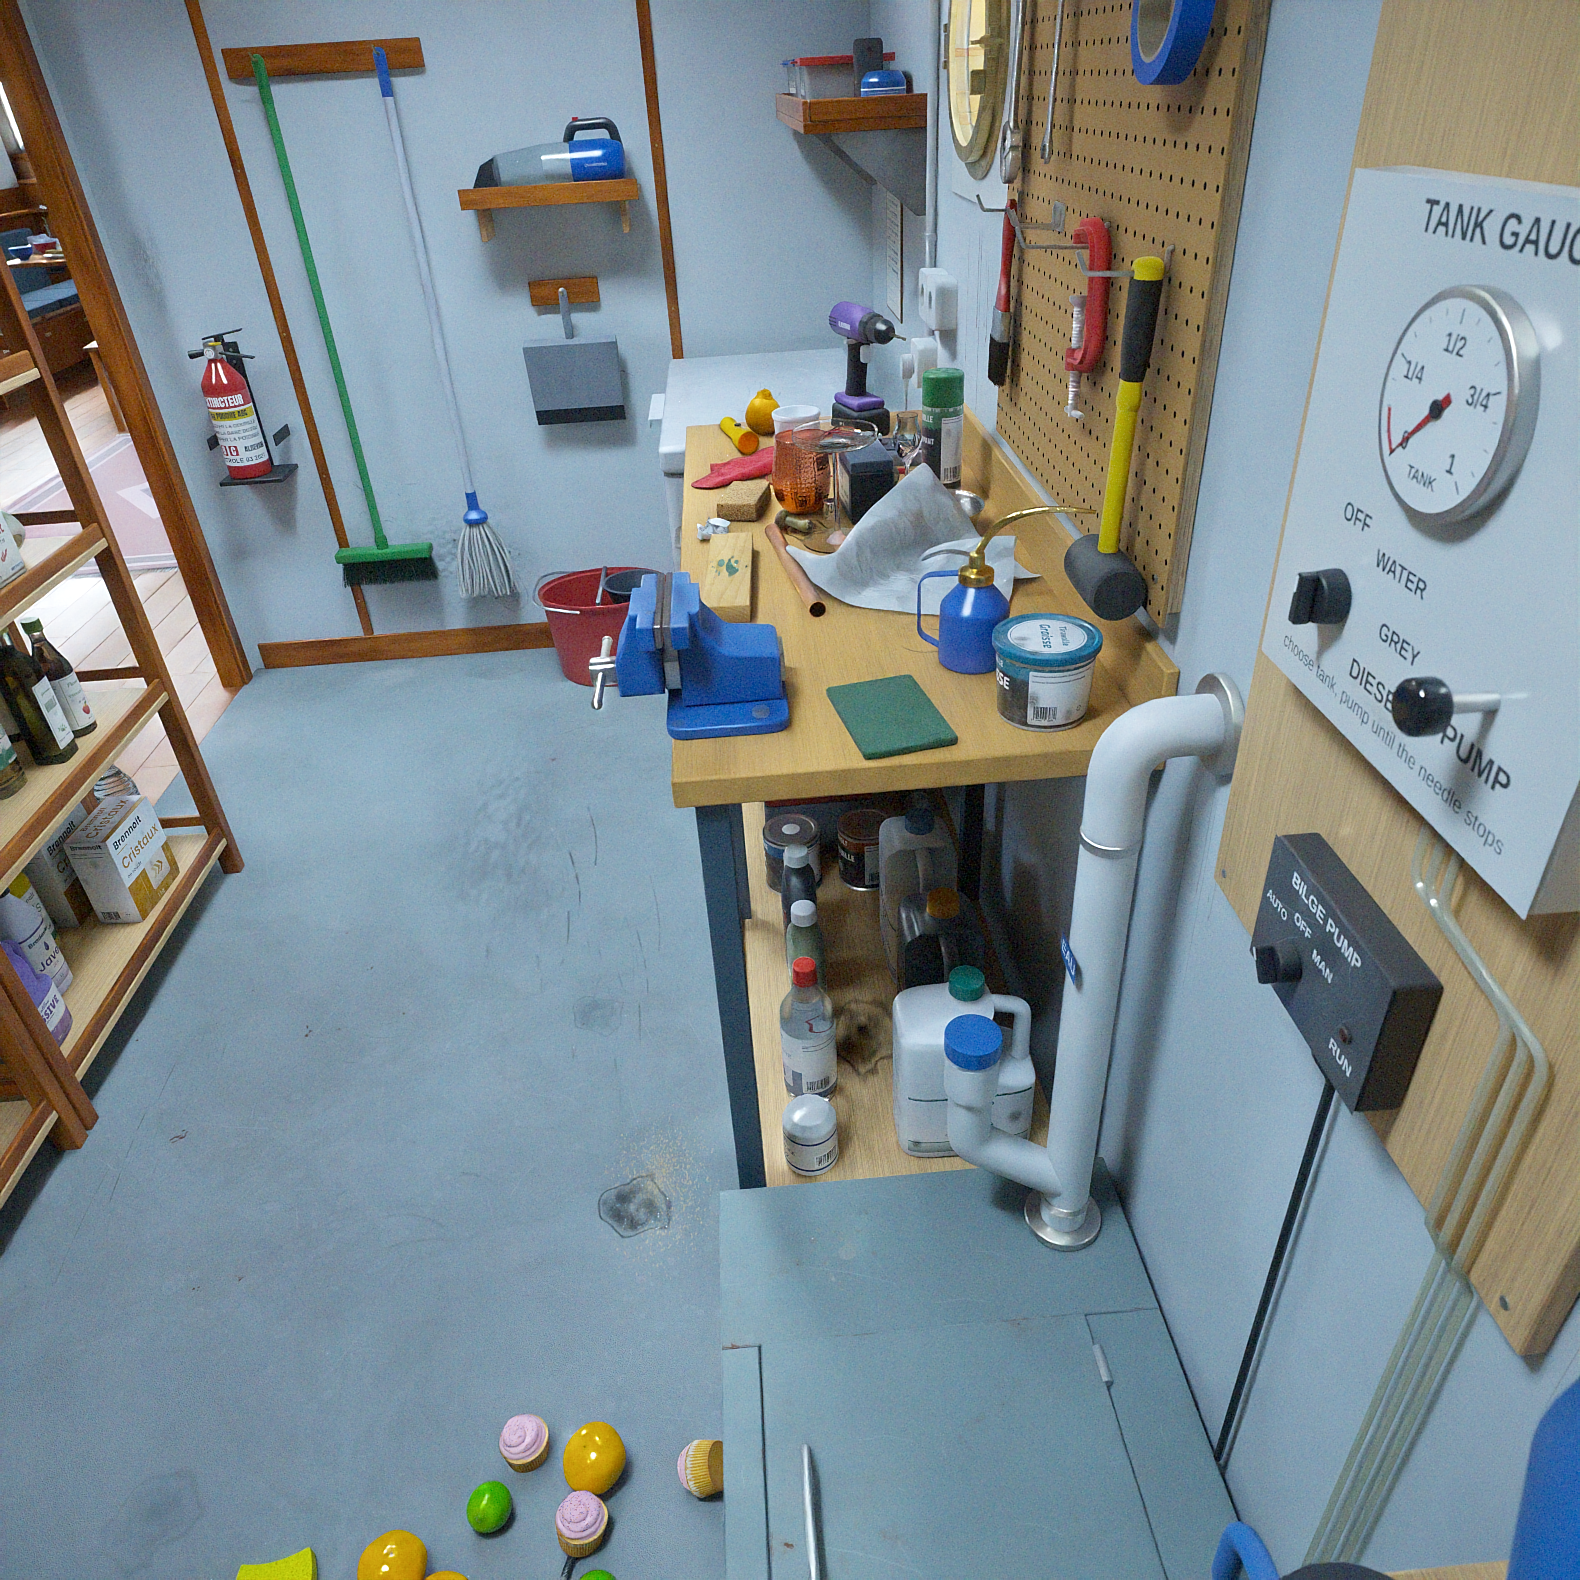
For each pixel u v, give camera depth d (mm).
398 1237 1718
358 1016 2134
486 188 2672
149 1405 1515
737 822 1922
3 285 1879
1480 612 552
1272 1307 979
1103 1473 1093
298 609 3372
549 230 2870
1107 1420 1135
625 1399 1489
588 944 2278
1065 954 1127
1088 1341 1205
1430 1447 747
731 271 2951
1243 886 927
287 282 2893
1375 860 724
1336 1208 850
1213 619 988
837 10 2660
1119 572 1058
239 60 2617
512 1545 1347
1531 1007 586
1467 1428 703
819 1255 1320
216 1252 1712
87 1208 1792
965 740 1133
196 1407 1510
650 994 2144
